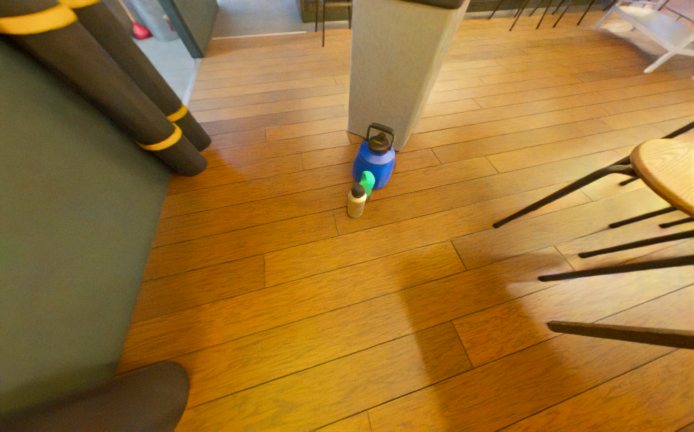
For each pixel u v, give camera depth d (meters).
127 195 0.707
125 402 0.401
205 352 0.592
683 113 1.326
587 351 0.614
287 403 0.538
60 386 0.453
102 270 0.583
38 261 0.459
